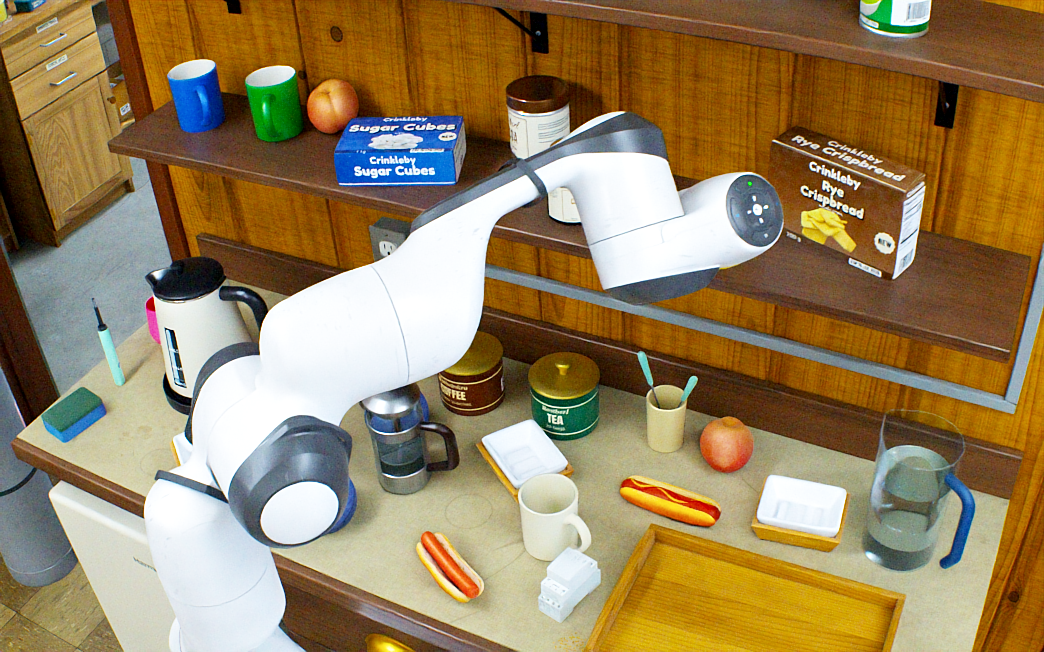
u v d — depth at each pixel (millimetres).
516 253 1748
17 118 3663
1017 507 1560
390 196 1517
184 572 973
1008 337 1198
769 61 1353
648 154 1016
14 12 3604
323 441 917
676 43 1401
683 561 1488
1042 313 1363
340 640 1631
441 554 1489
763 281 1309
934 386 1498
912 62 1046
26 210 3967
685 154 1495
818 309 1276
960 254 1331
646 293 1029
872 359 1540
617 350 1737
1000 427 1496
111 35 4569
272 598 1050
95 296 3723
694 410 1733
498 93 1582
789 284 1301
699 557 1491
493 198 983
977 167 1296
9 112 3664
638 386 1760
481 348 1741
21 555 2625
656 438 1653
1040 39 1079
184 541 956
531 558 1522
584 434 1702
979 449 1510
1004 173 1281
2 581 2714
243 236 2052
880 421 1569
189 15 1783
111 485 1680
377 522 1592
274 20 1698
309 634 1670
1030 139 1239
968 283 1283
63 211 3961
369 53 1649
